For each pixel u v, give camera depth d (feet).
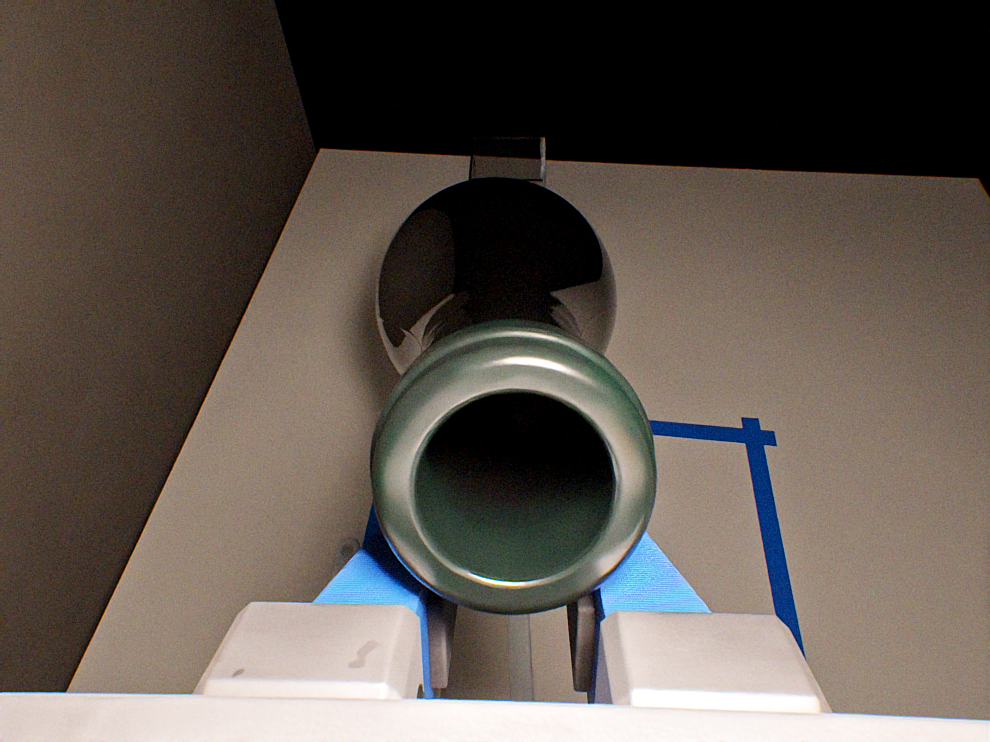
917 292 2.150
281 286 2.191
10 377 1.839
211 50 2.718
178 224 2.572
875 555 1.600
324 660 0.179
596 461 0.230
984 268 2.216
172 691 1.424
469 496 0.258
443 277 0.480
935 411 1.860
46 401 1.974
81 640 2.221
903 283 2.176
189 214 2.643
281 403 1.893
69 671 2.178
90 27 2.041
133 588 1.563
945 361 1.971
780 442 1.799
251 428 1.840
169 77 2.450
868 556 1.598
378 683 0.172
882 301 2.127
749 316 2.091
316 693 0.171
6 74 1.756
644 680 0.173
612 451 0.194
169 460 2.640
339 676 0.174
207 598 1.546
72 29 1.970
